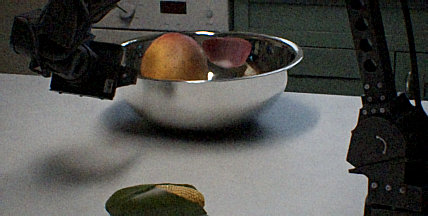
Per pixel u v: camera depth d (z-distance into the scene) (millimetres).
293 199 1564
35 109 2028
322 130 1872
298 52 1887
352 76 2491
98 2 1497
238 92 1756
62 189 1621
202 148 1791
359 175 1655
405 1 1341
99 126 1919
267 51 2003
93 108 2027
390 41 2439
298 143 1807
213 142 1821
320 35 2484
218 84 1736
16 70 3429
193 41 1892
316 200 1559
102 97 1619
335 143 1803
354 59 2477
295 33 2501
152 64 1863
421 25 2414
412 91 2458
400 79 2458
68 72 1534
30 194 1604
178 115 1776
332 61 2495
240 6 2522
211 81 1714
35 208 1550
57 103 2064
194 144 1812
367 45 1341
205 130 1810
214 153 1766
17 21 1562
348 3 1305
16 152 1790
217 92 1744
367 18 1298
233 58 2048
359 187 1606
